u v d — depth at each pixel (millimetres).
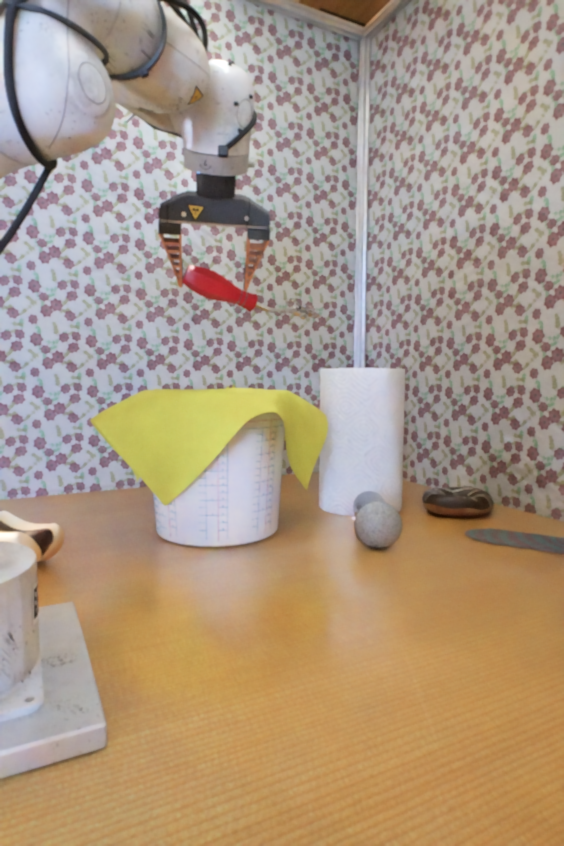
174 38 464
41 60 359
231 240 1077
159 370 1032
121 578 561
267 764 291
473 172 924
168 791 272
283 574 575
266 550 655
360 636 437
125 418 636
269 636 436
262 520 688
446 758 296
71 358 958
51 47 361
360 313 1211
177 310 1038
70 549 656
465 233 945
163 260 1018
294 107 1117
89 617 469
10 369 915
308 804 264
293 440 692
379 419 804
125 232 983
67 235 939
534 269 824
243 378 1113
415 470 1086
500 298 883
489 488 917
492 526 767
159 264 1016
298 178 1135
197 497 654
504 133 864
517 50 837
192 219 649
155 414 635
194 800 266
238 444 650
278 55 1092
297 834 246
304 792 271
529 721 329
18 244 905
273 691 359
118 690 360
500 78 867
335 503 832
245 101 573
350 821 254
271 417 676
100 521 785
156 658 401
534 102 813
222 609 487
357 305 1220
